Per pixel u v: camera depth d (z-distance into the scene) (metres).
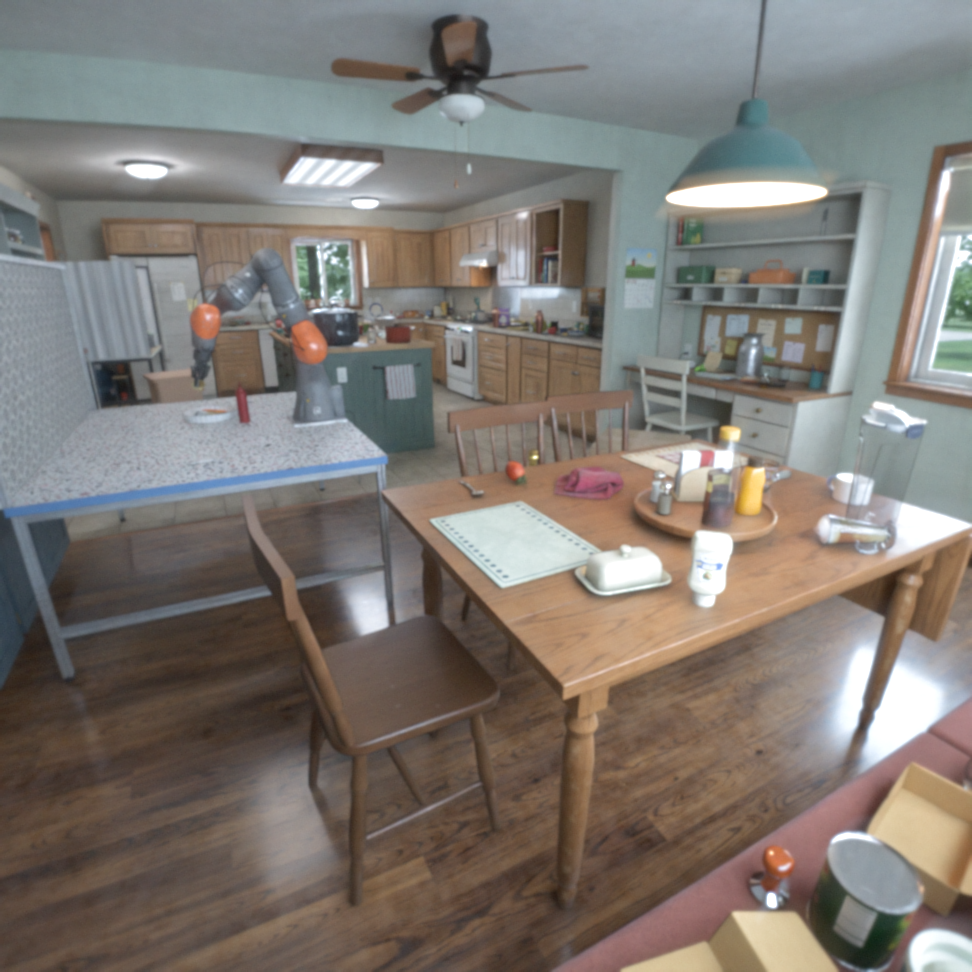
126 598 2.530
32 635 2.242
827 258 3.365
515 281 6.154
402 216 8.051
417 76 2.294
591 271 5.452
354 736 1.145
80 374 2.991
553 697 1.920
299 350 2.637
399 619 2.380
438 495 1.664
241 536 3.177
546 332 5.624
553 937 1.185
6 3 1.914
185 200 6.614
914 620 1.611
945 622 1.546
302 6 2.086
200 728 1.774
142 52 2.433
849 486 1.568
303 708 1.868
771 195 1.473
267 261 2.444
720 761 1.643
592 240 5.361
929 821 0.941
